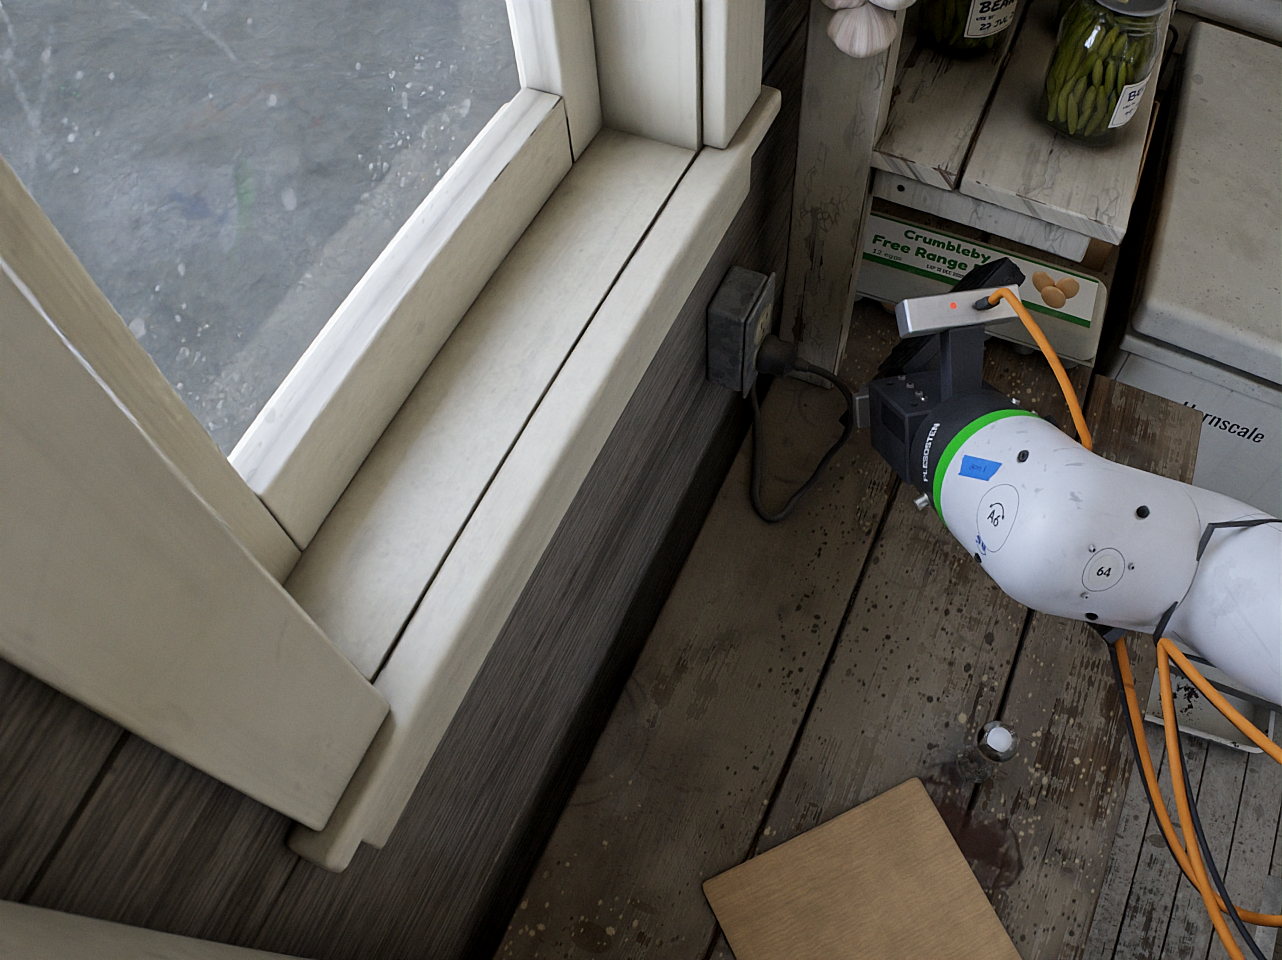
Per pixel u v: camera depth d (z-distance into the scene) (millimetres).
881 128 743
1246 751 1704
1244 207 1094
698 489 1039
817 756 844
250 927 423
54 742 270
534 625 679
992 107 772
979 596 916
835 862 795
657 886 791
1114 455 992
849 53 622
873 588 922
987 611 909
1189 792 543
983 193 734
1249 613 533
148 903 339
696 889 789
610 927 774
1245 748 1655
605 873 796
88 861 299
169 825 339
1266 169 1130
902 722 858
